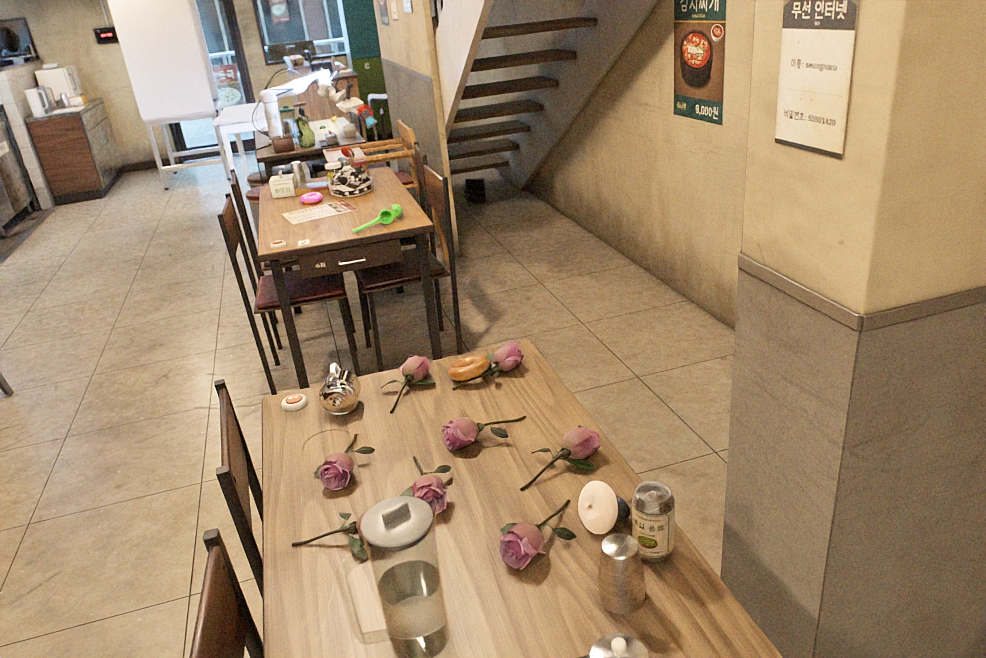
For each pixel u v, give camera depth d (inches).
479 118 197.11
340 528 50.59
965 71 36.59
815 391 46.44
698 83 128.92
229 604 43.84
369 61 323.52
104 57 309.57
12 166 261.32
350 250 114.31
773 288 48.45
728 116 122.59
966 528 52.18
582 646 40.94
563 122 189.55
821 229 42.93
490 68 168.06
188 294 179.25
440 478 56.17
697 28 125.64
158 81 272.15
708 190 133.32
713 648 39.98
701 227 138.35
